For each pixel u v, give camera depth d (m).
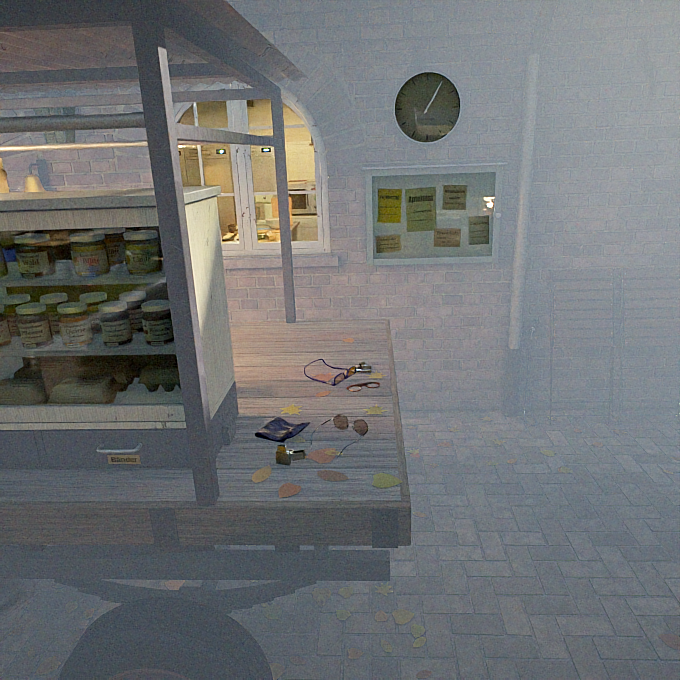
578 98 3.335
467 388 3.958
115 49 1.518
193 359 1.173
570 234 3.586
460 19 3.184
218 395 1.515
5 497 1.349
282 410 1.754
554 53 3.268
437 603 2.315
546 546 2.626
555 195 3.522
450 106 3.352
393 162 3.506
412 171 3.443
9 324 1.349
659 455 3.348
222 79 2.343
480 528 2.762
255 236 3.716
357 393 1.858
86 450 1.437
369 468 1.415
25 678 2.049
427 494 3.054
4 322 1.417
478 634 2.162
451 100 3.342
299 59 3.346
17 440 1.437
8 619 2.315
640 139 3.396
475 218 3.569
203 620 1.538
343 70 3.353
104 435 1.420
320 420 1.680
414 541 2.693
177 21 1.095
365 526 1.280
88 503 1.314
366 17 3.255
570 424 3.761
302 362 2.155
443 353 3.885
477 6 3.151
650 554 2.545
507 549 2.610
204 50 1.276
